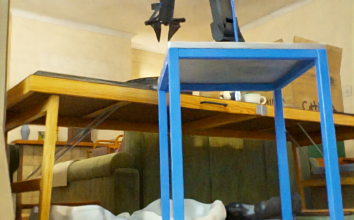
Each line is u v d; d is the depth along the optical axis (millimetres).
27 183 1331
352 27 4501
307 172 2848
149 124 2073
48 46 5165
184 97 1531
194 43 1112
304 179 2818
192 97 1552
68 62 5279
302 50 1150
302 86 2261
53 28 5241
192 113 1882
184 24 5607
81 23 5419
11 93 1359
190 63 1237
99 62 5527
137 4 4978
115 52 5690
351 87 4452
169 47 1102
